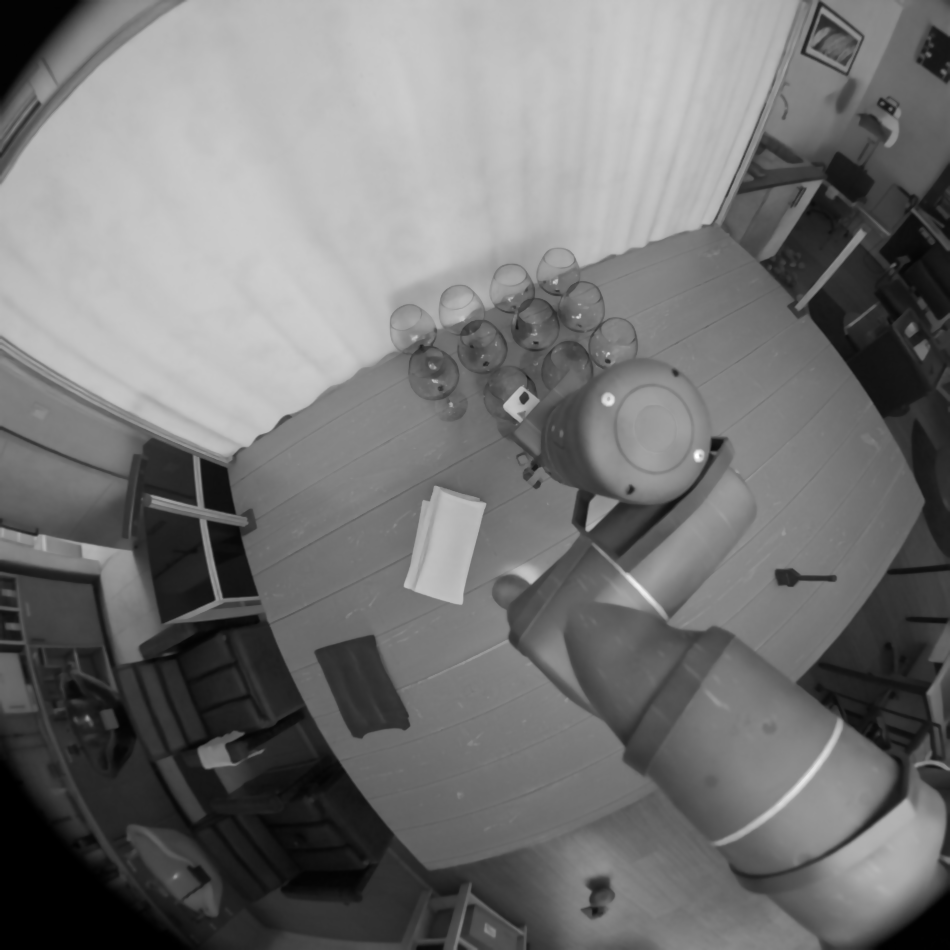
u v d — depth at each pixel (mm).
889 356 1089
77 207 142
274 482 773
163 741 560
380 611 670
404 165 466
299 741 1170
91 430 827
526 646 212
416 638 650
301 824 676
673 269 983
